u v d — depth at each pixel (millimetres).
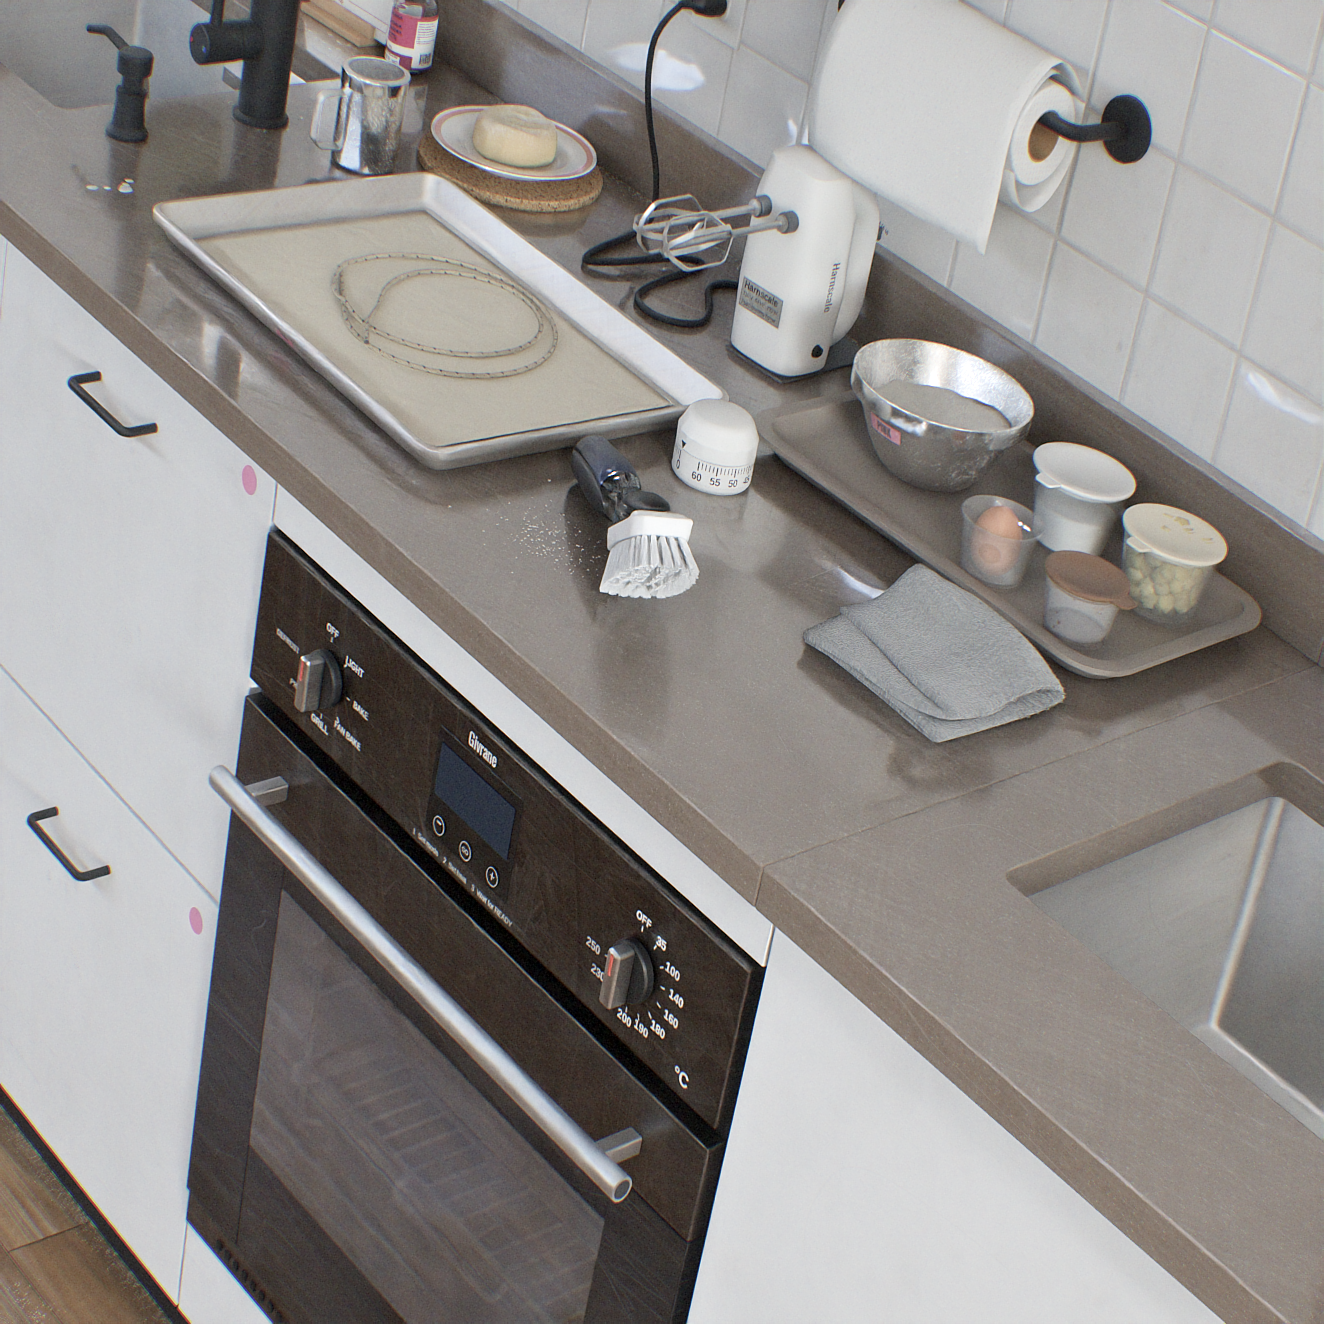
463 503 2283
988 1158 1866
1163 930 2212
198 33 2774
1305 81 2310
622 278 2721
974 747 2140
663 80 2886
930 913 1944
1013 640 2204
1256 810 2241
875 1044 1930
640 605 2208
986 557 2333
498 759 2178
